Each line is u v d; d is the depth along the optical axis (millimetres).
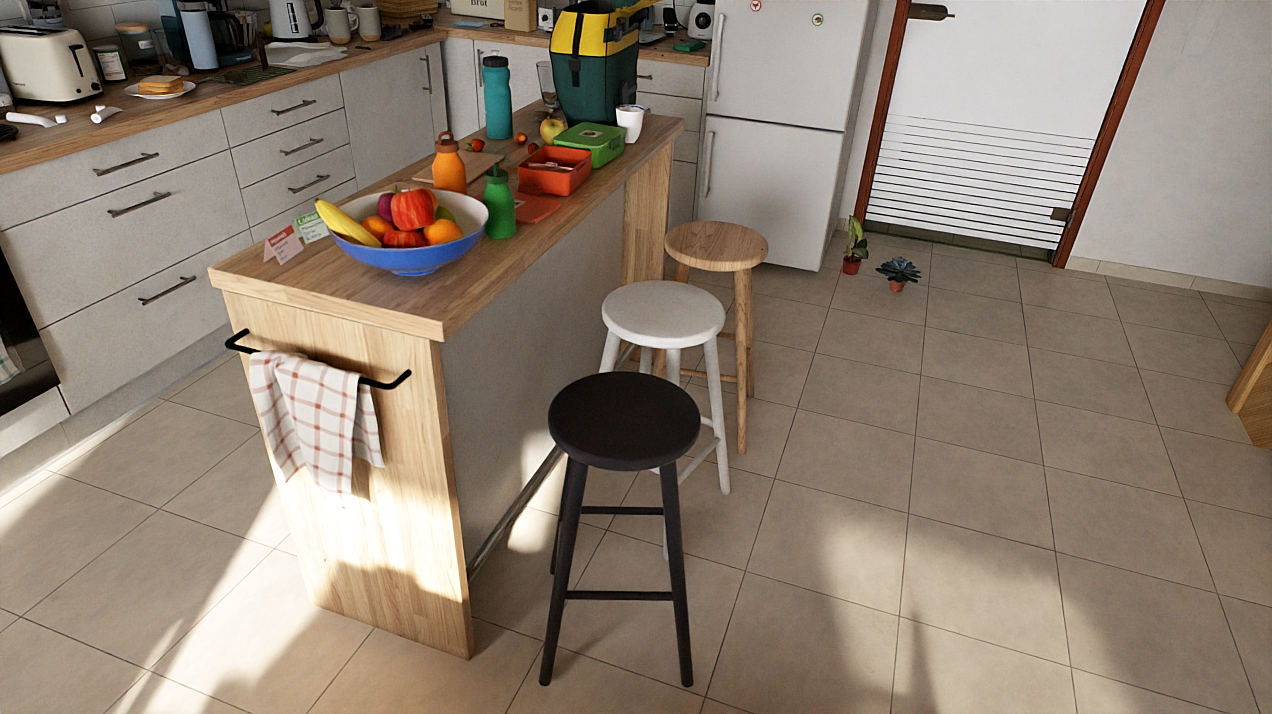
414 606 1755
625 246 2671
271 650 1799
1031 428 2649
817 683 1781
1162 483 2430
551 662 1717
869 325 3215
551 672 1736
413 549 1644
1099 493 2378
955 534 2205
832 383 2837
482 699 1715
